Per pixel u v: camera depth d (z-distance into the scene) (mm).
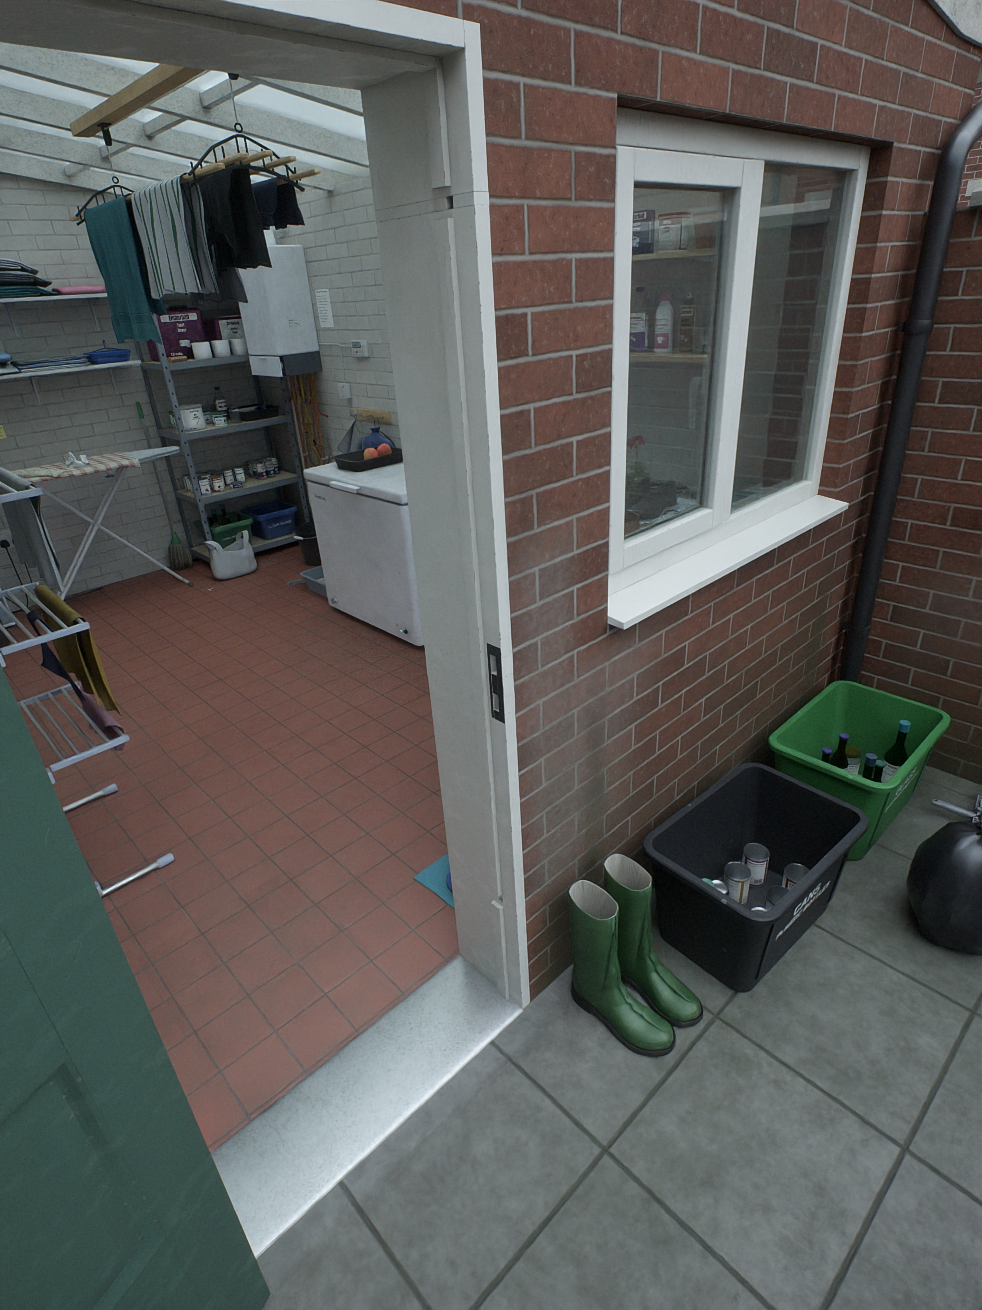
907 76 1786
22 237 4098
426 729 3094
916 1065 1683
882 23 1637
